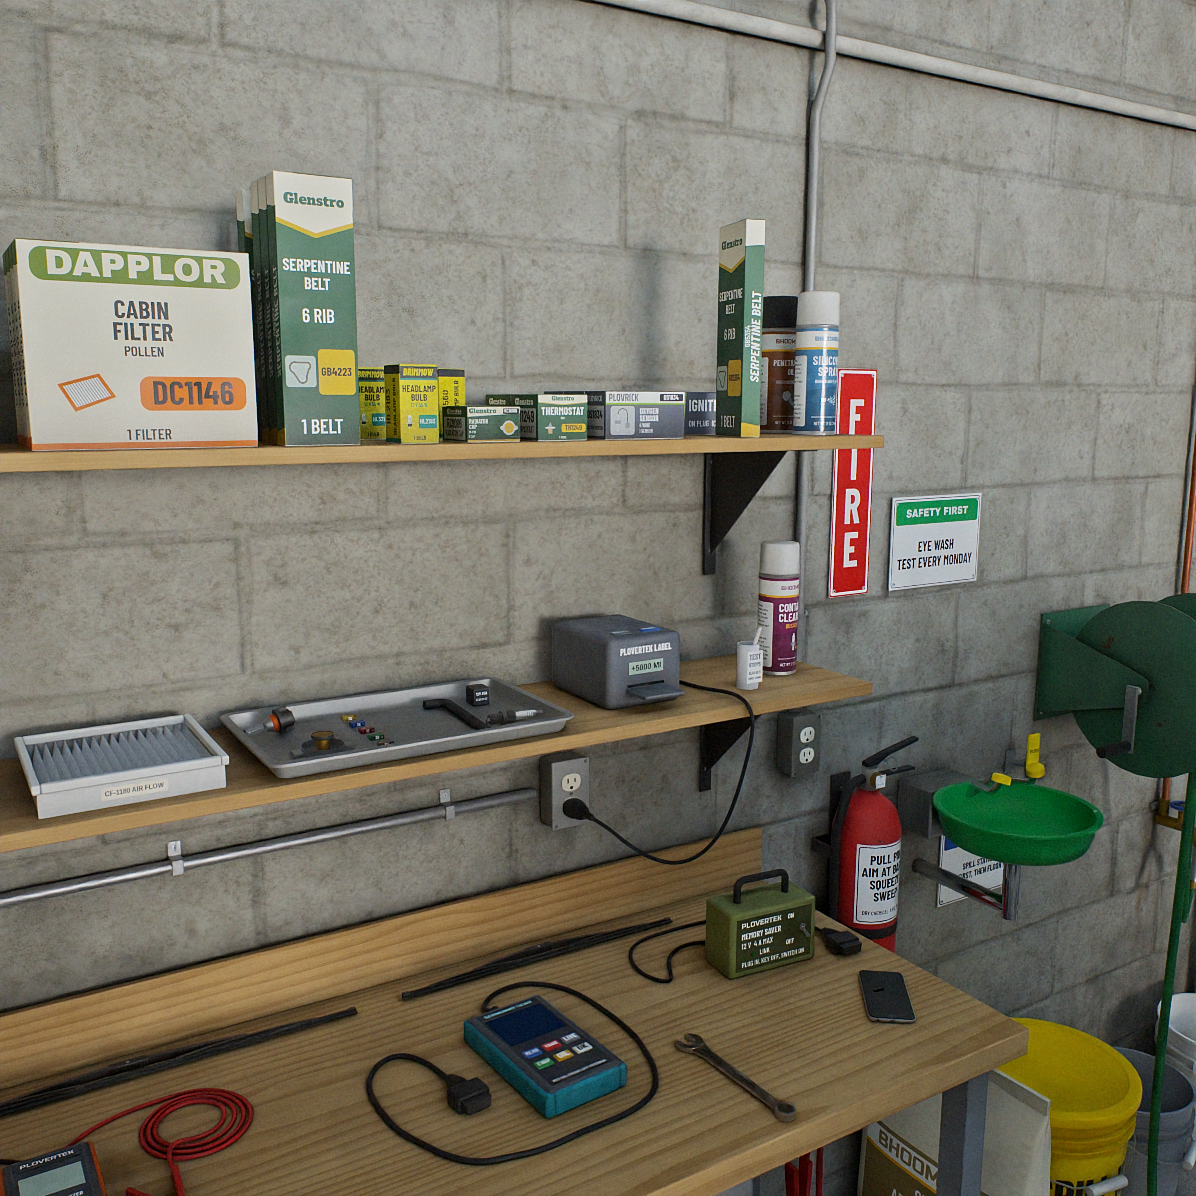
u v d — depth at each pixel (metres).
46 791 1.199
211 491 1.490
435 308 1.614
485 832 1.788
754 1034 1.571
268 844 1.581
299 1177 1.280
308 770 1.336
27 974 1.459
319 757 1.332
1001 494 2.309
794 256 1.939
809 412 1.722
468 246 1.626
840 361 2.028
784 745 2.065
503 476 1.711
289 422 1.280
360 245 1.544
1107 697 2.315
